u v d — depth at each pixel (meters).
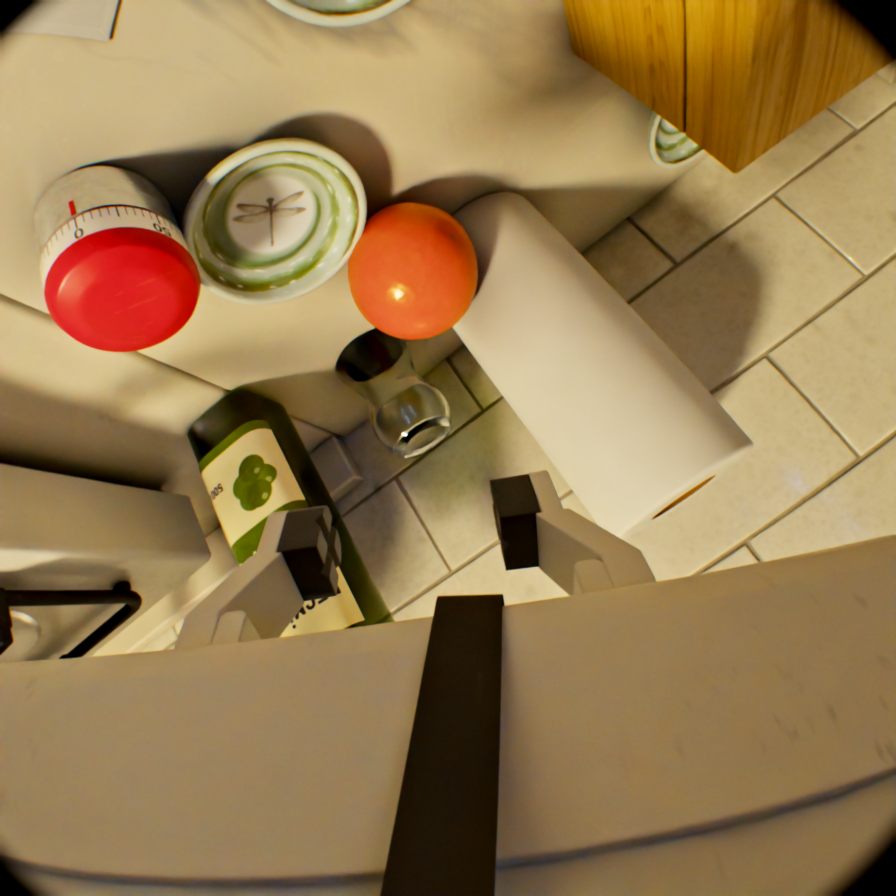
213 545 0.516
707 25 0.175
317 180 0.259
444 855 0.051
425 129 0.276
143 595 0.388
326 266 0.297
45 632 0.353
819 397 0.364
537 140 0.322
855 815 0.053
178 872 0.058
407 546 0.463
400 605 0.455
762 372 0.382
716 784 0.059
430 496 0.465
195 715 0.077
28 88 0.166
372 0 0.191
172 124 0.209
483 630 0.081
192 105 0.207
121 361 0.297
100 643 0.419
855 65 0.200
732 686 0.068
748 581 0.082
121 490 0.360
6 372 0.259
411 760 0.062
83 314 0.194
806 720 0.062
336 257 0.295
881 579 0.077
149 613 0.532
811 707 0.064
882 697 0.062
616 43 0.235
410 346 0.438
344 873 0.057
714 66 0.189
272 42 0.202
